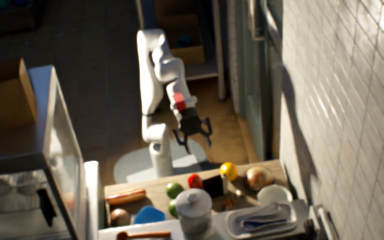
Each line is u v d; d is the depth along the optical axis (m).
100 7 4.461
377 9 0.927
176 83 1.919
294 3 1.506
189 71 3.326
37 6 4.463
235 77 3.148
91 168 1.885
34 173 1.548
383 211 1.048
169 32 3.648
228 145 3.142
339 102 1.243
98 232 1.678
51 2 4.626
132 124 3.353
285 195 1.853
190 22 3.607
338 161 1.321
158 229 1.667
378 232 1.092
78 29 4.239
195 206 1.533
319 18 1.292
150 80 2.259
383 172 1.022
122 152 3.182
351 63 1.117
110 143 3.247
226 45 3.272
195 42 3.536
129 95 3.564
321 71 1.353
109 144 3.242
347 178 1.265
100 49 3.996
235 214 1.672
